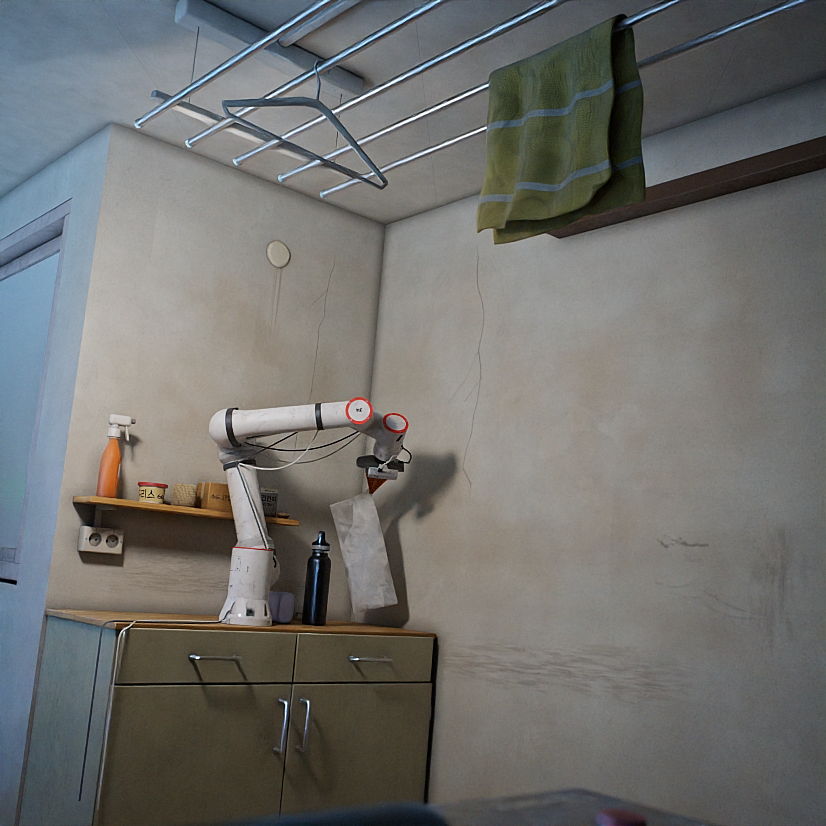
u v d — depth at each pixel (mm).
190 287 3135
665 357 2635
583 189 1748
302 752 2732
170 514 3034
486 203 1930
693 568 2464
